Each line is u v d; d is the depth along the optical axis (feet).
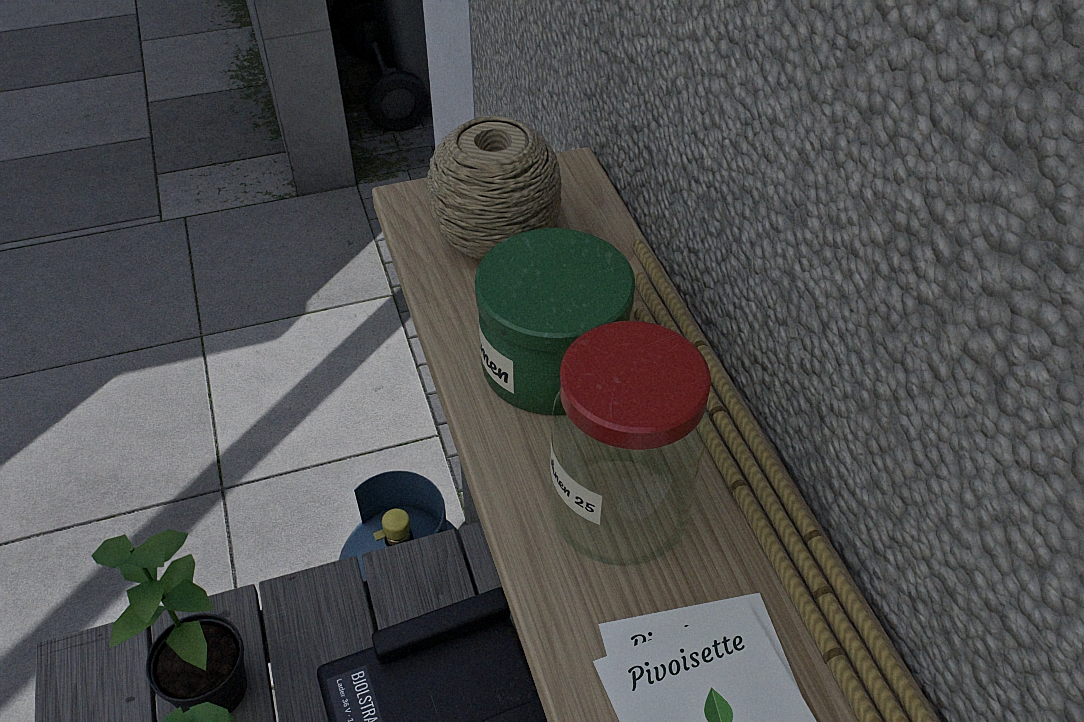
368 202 9.540
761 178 1.640
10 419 7.698
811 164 1.479
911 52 1.202
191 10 11.960
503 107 3.239
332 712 3.108
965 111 1.135
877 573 1.571
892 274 1.344
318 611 3.518
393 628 3.210
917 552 1.444
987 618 1.318
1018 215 1.091
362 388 7.940
